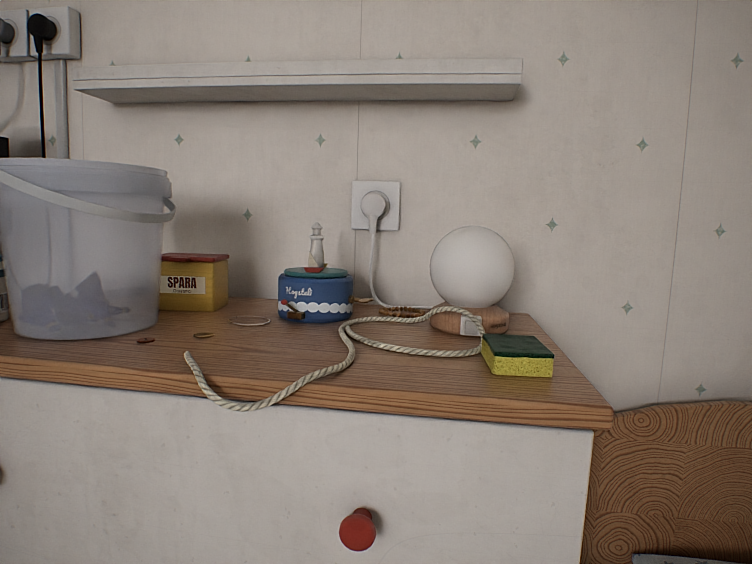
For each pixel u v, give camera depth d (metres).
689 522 0.780
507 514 0.421
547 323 0.819
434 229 0.827
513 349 0.471
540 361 0.459
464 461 0.420
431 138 0.809
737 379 0.787
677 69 0.743
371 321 0.697
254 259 0.879
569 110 0.773
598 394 0.418
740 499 0.764
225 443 0.451
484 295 0.619
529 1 0.761
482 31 0.777
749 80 0.730
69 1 0.868
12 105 0.910
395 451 0.428
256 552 0.461
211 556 0.468
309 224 0.856
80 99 0.889
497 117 0.790
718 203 0.758
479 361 0.510
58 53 0.851
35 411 0.477
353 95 0.783
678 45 0.738
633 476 0.784
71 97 0.891
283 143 0.845
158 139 0.877
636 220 0.779
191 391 0.440
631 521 0.793
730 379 0.788
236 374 0.442
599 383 0.819
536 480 0.413
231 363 0.474
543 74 0.772
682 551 0.788
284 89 0.758
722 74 0.734
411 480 0.429
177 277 0.719
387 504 0.435
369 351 0.536
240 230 0.876
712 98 0.741
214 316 0.694
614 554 0.804
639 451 0.778
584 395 0.415
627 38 0.747
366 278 0.854
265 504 0.453
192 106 0.860
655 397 0.809
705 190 0.759
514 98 0.783
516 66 0.682
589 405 0.393
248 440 0.447
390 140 0.819
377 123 0.818
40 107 0.841
